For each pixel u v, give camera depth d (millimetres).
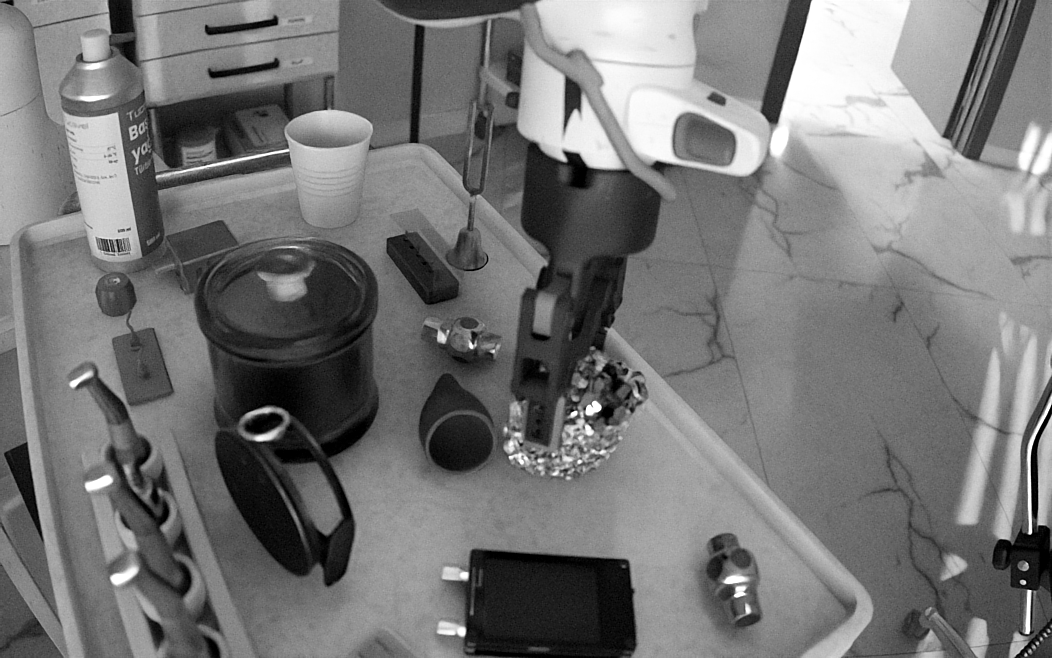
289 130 635
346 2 2236
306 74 1834
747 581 398
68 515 407
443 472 461
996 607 1359
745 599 390
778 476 1620
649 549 441
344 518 356
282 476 357
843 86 3616
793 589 424
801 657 369
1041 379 1966
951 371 1957
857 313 2122
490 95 2713
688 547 444
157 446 416
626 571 407
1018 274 2412
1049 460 1708
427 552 425
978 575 1425
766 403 1798
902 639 1304
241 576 397
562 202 399
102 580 379
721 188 2606
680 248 2283
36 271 576
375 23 2327
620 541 444
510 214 2331
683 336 1964
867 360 1960
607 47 356
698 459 498
